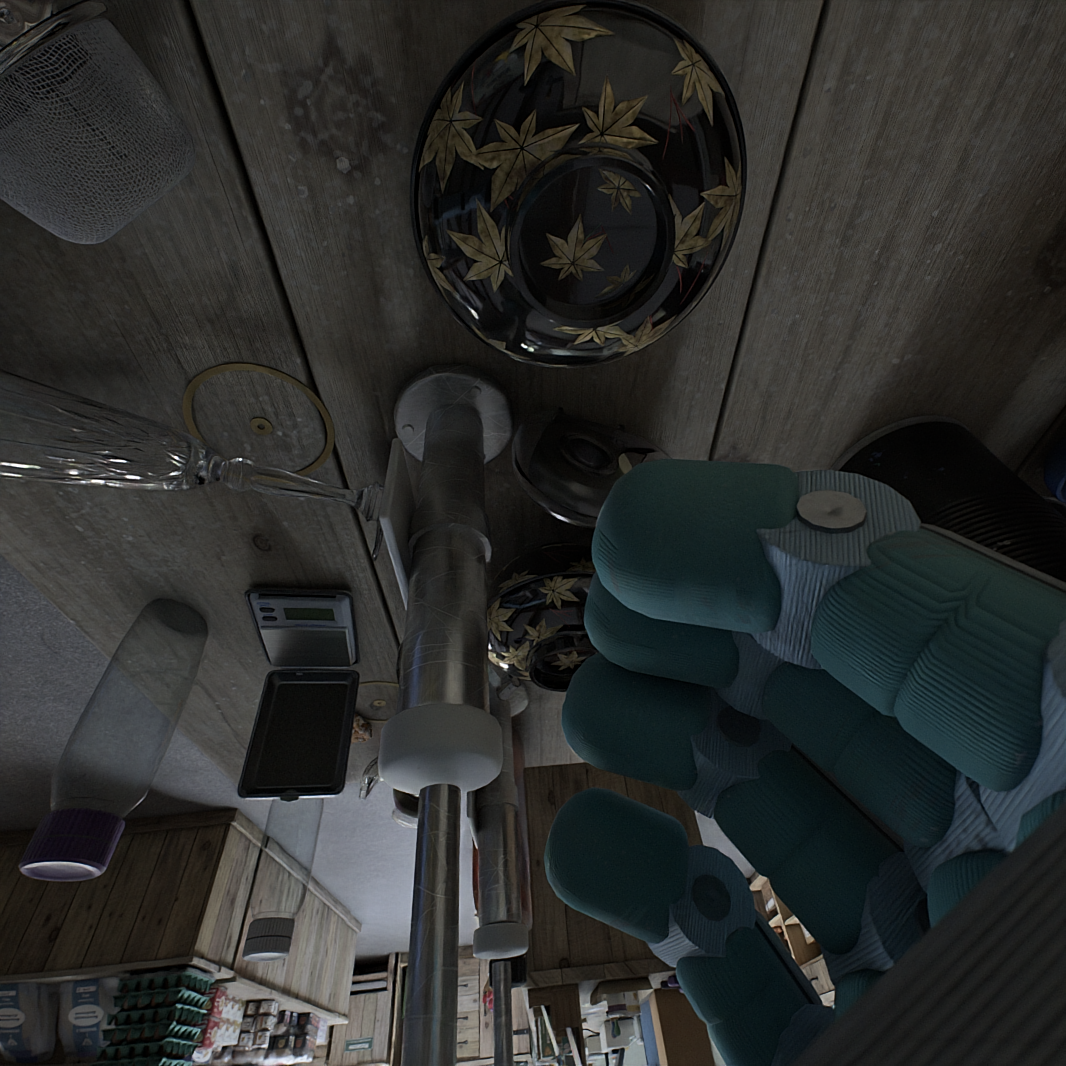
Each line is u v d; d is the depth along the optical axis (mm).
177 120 196
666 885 74
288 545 389
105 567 388
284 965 3378
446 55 216
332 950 4173
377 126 229
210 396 306
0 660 1897
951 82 237
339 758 443
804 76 233
